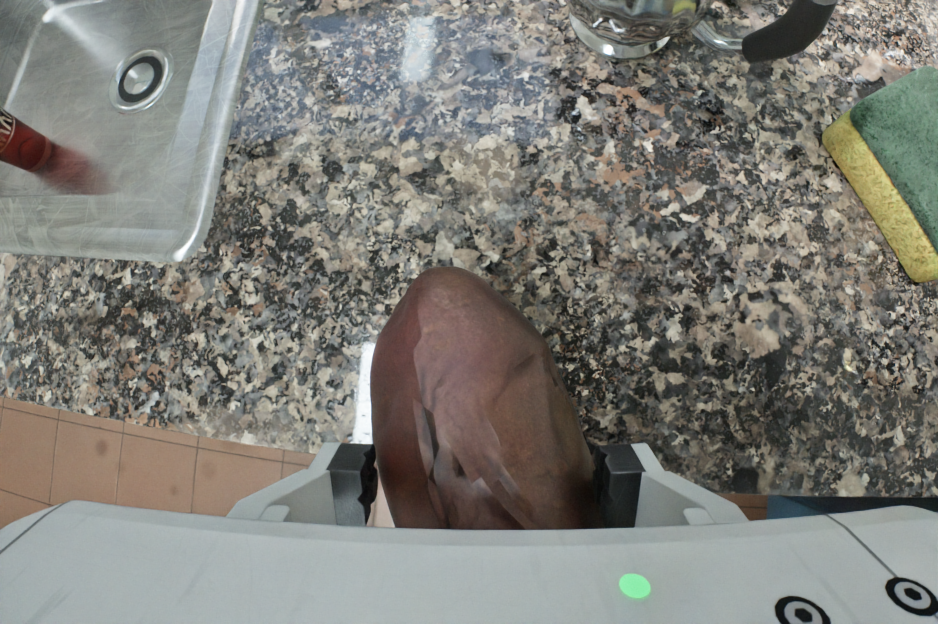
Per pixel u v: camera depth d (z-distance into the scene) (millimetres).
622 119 232
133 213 246
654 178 226
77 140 465
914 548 68
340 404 221
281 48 258
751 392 205
